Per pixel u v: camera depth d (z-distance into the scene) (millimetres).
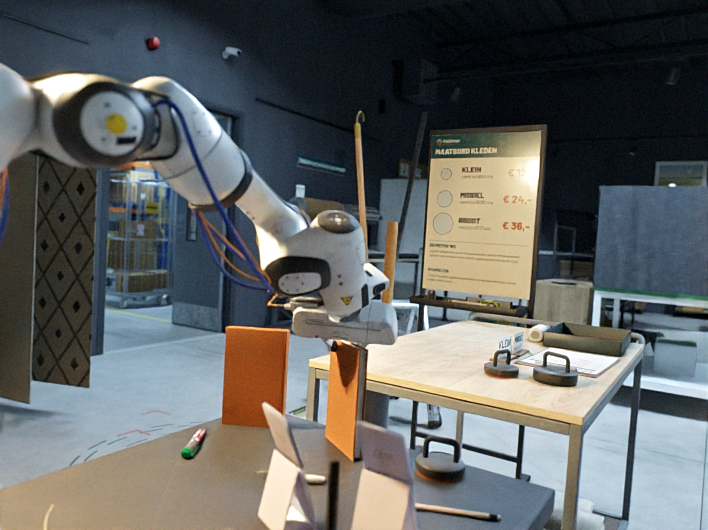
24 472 2635
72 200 3460
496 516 875
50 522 795
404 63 8630
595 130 11585
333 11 6666
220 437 1152
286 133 6869
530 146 2721
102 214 4909
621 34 9385
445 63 10472
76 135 618
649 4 8019
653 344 6697
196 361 4965
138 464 1001
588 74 11646
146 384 4174
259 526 817
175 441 1117
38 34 4350
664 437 3675
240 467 1014
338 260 939
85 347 3474
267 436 1173
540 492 985
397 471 767
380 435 756
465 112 11432
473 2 8473
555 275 12032
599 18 8786
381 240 8838
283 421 774
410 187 3426
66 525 790
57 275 3503
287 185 6959
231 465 1020
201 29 5664
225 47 5947
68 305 3492
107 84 632
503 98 12591
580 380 1486
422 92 8618
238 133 6210
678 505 2697
